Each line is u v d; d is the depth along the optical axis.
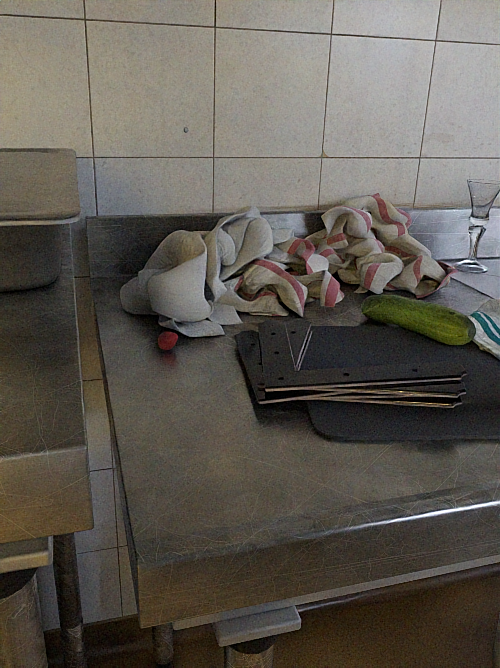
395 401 0.602
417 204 1.168
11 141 0.932
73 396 0.334
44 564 0.337
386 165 1.120
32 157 0.819
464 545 0.483
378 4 1.007
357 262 0.992
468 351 0.754
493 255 1.214
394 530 0.454
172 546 0.415
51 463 0.286
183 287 0.780
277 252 0.963
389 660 1.372
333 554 0.446
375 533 0.450
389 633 1.441
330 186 1.105
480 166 1.175
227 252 0.853
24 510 0.292
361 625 1.460
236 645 0.504
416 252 1.002
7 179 0.631
